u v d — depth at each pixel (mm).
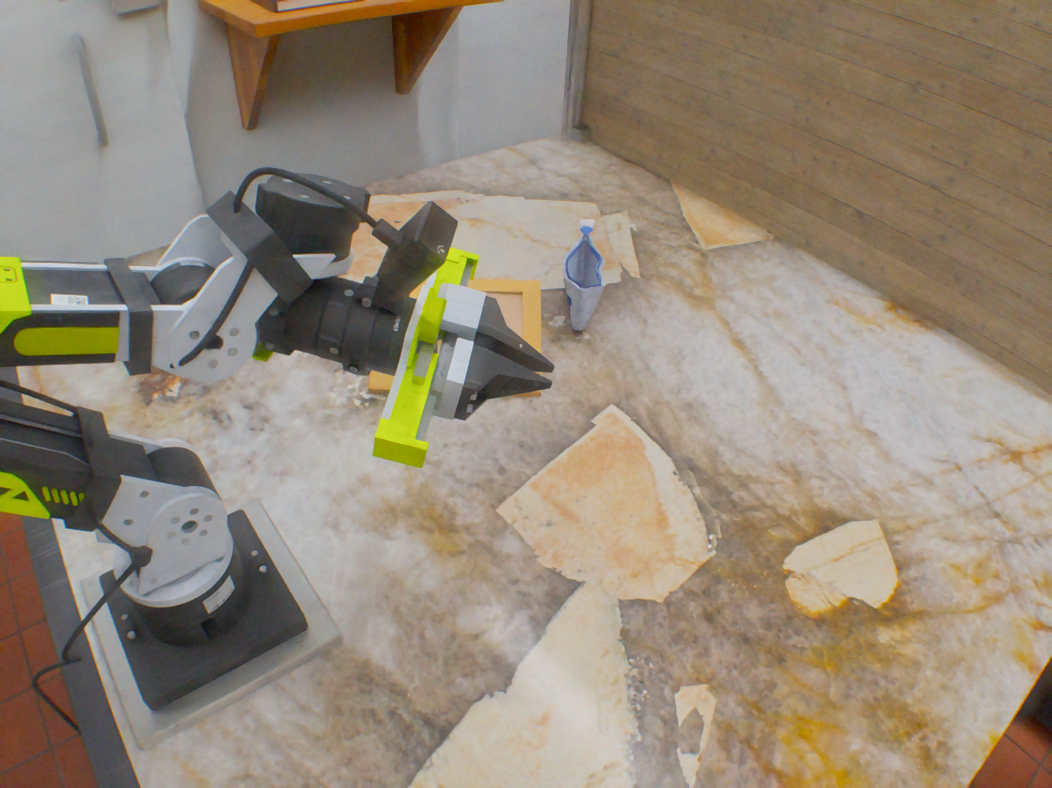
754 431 785
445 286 496
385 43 1606
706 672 563
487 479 716
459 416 470
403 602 603
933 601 616
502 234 1101
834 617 604
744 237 1135
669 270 1041
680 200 1227
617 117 1332
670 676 559
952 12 774
